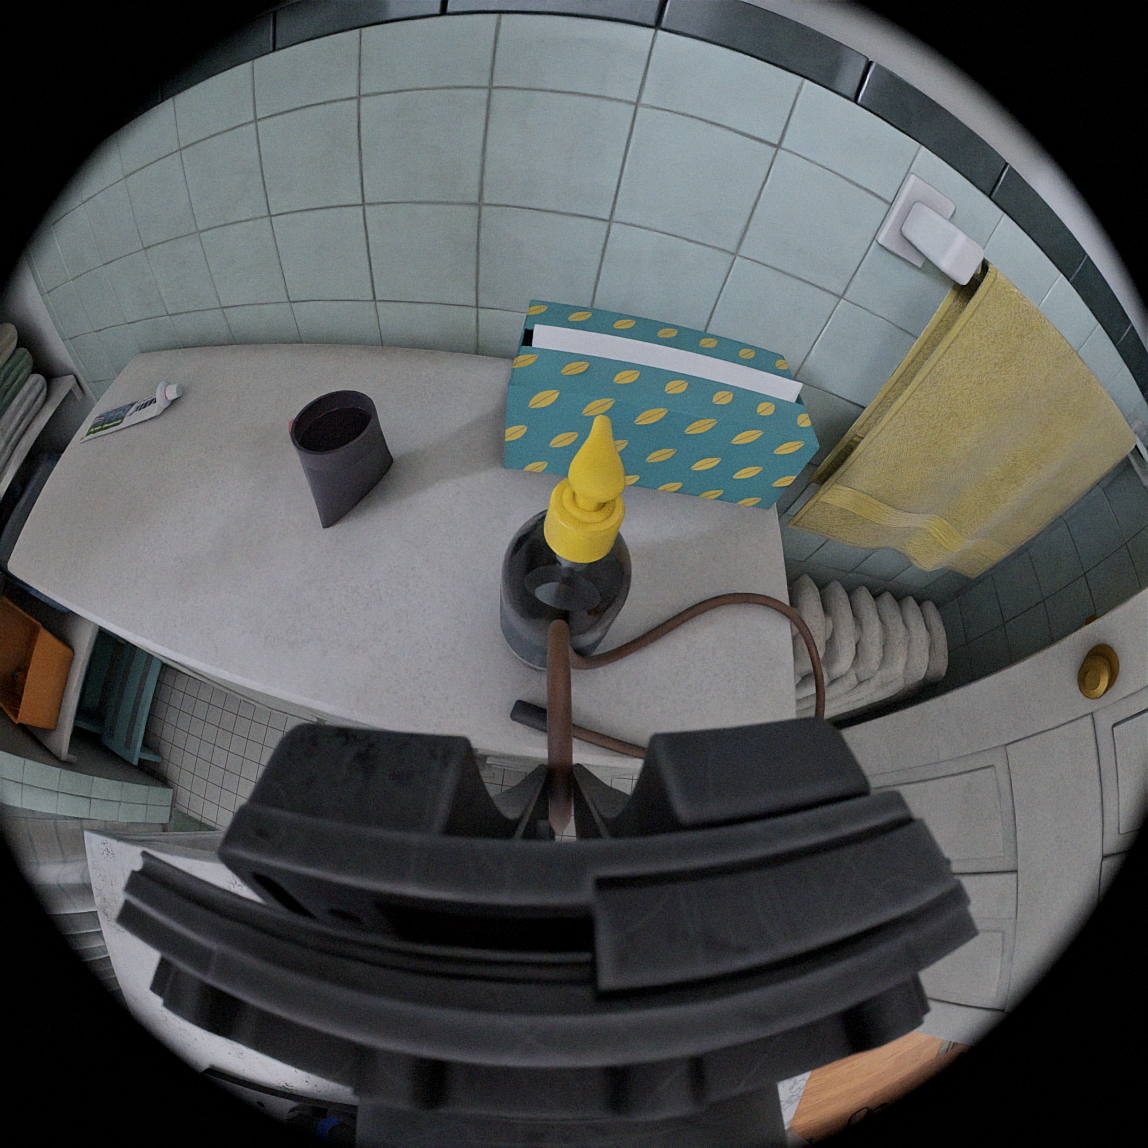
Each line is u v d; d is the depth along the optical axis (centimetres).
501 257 33.7
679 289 34.7
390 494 32.2
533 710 25.5
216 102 14.4
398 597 28.5
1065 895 18.9
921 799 54.1
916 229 20.5
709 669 29.3
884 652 61.6
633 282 34.8
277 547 28.7
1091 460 26.2
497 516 32.5
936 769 52.5
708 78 17.2
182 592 25.6
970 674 66.4
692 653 29.7
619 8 12.7
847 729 75.6
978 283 19.5
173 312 35.4
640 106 20.4
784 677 29.7
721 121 20.3
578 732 25.2
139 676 78.1
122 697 74.0
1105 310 16.0
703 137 21.9
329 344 39.8
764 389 31.0
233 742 88.7
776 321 35.5
